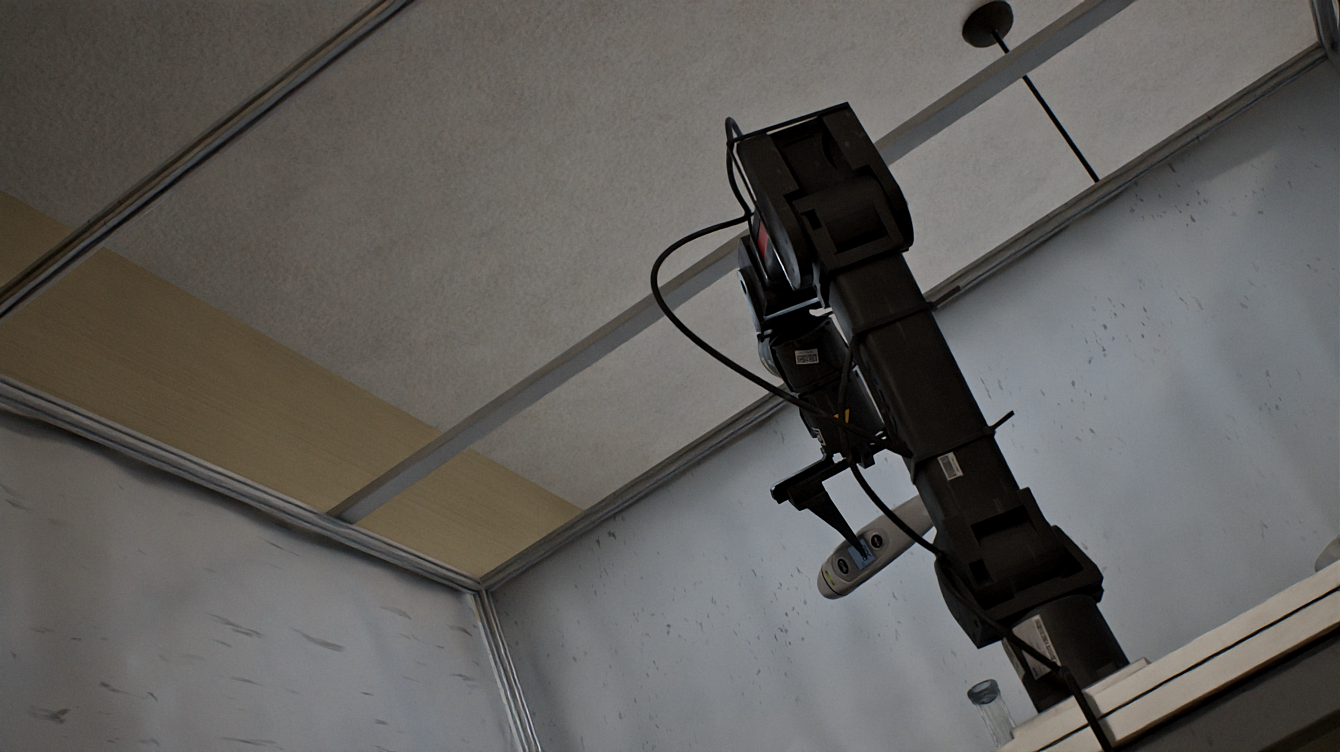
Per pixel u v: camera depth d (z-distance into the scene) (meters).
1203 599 1.756
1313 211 1.858
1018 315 1.991
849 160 1.049
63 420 1.597
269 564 1.822
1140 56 3.703
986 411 1.963
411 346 3.582
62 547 1.515
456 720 2.001
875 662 1.917
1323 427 1.762
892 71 3.418
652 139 3.312
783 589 2.011
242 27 2.697
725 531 2.087
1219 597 1.747
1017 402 1.947
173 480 1.746
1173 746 0.810
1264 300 1.845
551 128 3.174
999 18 3.364
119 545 1.587
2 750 1.296
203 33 2.677
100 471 1.628
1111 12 1.708
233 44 2.719
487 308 3.571
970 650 1.860
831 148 1.089
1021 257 2.019
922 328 0.994
